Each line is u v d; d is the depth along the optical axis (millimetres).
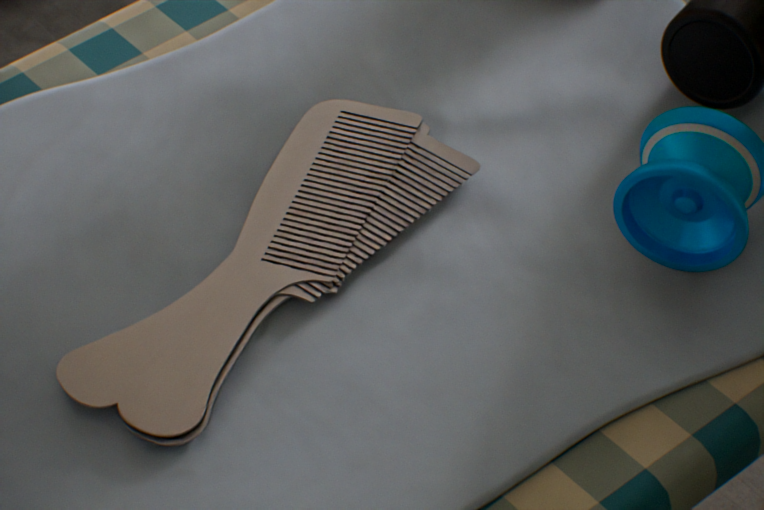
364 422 773
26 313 814
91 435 769
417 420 774
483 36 941
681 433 771
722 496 1860
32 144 887
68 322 811
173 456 761
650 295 822
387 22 949
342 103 894
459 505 744
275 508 743
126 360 787
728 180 821
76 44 938
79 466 758
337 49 934
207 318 802
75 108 903
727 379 790
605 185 869
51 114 900
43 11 2373
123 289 824
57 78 921
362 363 795
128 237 845
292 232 836
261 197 851
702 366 793
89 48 936
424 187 865
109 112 902
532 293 823
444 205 858
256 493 748
